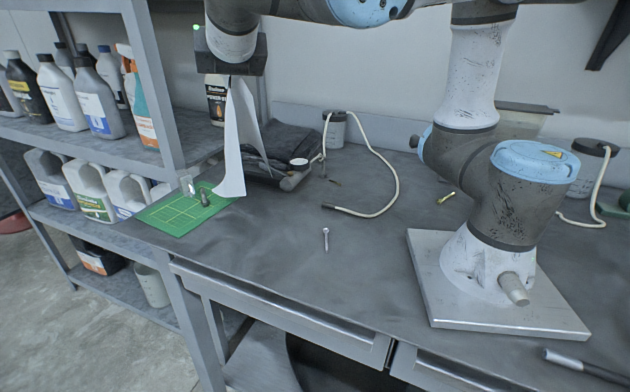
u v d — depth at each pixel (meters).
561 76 0.701
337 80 0.918
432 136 0.472
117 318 1.420
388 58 0.830
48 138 0.909
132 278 1.477
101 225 1.191
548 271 0.497
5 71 1.010
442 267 0.469
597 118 0.713
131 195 1.057
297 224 0.595
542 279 0.457
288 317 0.494
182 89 1.182
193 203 0.649
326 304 0.434
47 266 1.697
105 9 0.580
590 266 0.508
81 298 1.514
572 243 0.559
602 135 0.725
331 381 1.001
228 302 0.620
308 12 0.281
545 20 0.665
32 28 1.360
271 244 0.543
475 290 0.420
